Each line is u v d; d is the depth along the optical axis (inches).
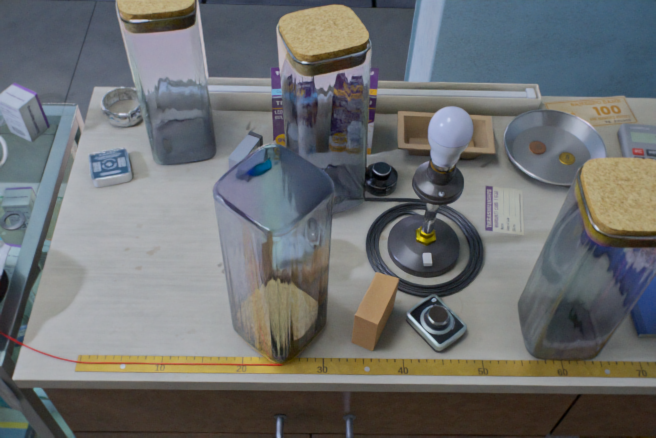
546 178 42.35
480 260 38.61
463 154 42.83
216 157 42.82
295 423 39.96
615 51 56.28
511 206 41.17
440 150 31.83
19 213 39.67
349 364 34.85
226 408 38.25
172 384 34.43
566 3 52.71
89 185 41.24
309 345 35.48
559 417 39.32
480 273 38.35
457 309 36.96
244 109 45.13
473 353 35.47
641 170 28.63
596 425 40.26
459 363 35.05
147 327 35.82
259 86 44.79
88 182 41.37
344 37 32.77
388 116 45.33
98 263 38.03
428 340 35.31
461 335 35.81
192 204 40.61
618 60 57.00
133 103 45.38
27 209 47.65
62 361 34.58
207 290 37.22
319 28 33.30
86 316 36.10
